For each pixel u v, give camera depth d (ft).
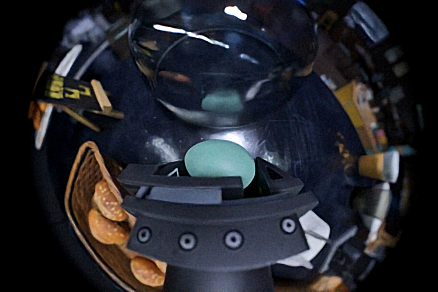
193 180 0.168
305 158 0.487
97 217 0.222
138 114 0.462
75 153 0.378
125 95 0.471
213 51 0.542
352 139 0.541
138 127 0.454
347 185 0.486
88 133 0.416
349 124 0.557
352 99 2.148
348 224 0.441
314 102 0.542
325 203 0.459
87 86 0.266
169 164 0.289
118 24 0.390
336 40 5.598
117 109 0.456
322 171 0.484
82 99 0.206
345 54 3.491
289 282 0.315
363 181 0.505
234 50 0.553
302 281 0.342
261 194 0.289
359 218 0.452
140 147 0.442
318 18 5.426
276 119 0.502
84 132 0.412
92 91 0.291
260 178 0.303
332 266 0.292
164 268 0.236
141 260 0.280
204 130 0.473
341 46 3.367
